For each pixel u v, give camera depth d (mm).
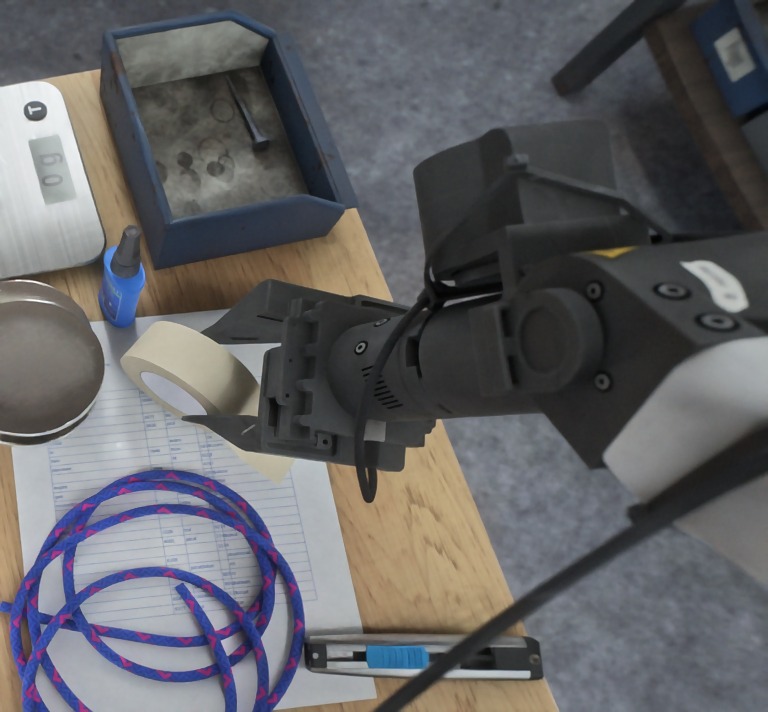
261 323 402
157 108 562
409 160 1575
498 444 1423
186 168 549
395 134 1591
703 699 1317
